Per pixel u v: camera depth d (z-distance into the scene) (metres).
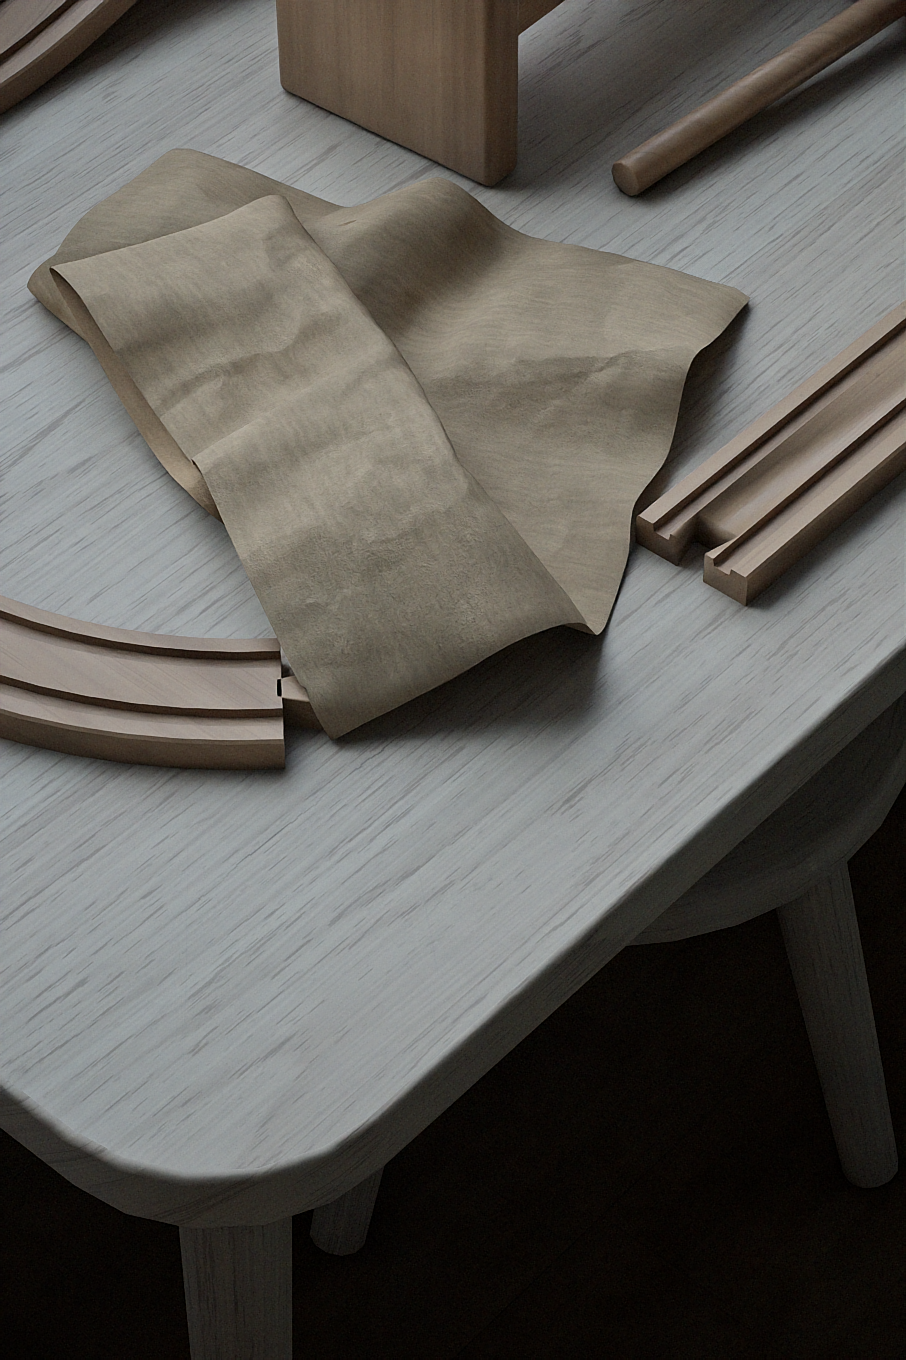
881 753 1.253
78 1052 0.931
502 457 1.097
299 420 1.055
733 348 1.137
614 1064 1.480
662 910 0.992
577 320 1.122
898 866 1.559
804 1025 1.494
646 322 1.119
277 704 1.007
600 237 1.180
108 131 1.226
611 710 1.020
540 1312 1.391
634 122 1.226
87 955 0.955
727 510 1.064
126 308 1.105
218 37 1.266
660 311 1.126
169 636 1.027
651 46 1.259
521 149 1.216
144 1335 1.385
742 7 1.276
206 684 1.013
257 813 0.993
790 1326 1.385
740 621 1.046
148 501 1.087
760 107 1.216
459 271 1.159
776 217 1.187
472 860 0.979
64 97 1.240
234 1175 0.903
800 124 1.224
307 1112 0.916
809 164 1.208
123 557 1.069
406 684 1.006
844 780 1.244
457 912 0.965
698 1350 1.377
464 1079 0.943
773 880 1.215
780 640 1.040
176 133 1.224
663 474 1.094
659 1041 1.489
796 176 1.203
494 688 1.027
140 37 1.266
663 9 1.276
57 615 1.034
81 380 1.129
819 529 1.066
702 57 1.254
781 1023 1.495
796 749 1.011
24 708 1.007
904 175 1.203
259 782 1.001
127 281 1.113
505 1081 1.474
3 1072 0.927
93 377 1.130
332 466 1.041
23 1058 0.930
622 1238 1.416
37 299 1.159
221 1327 1.057
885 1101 1.403
